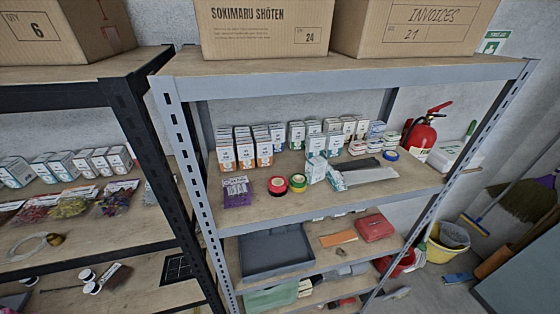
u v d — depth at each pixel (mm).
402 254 1027
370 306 1571
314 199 671
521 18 920
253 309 1051
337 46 567
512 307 1398
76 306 765
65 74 331
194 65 403
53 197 637
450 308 1568
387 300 1606
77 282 833
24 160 705
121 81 312
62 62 383
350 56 511
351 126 916
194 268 646
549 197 1392
